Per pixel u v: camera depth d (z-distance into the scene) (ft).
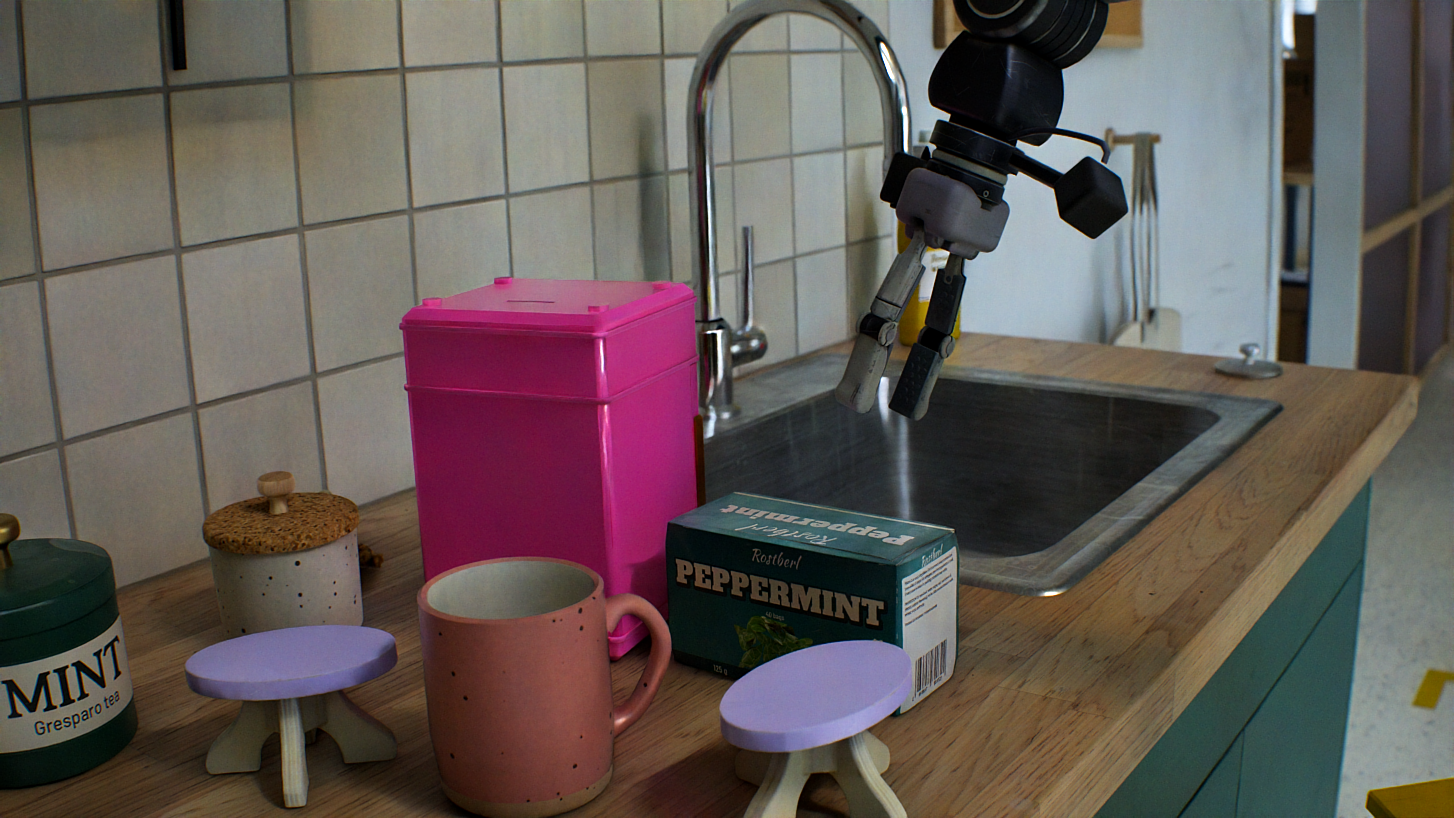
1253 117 9.487
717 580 2.440
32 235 2.668
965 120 2.283
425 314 2.536
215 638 2.679
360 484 3.460
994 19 2.215
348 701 2.172
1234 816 3.559
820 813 2.010
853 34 3.701
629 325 2.475
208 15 2.944
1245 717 3.502
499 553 2.578
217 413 3.090
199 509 3.075
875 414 4.703
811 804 2.036
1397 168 17.208
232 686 2.039
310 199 3.242
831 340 5.175
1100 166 2.111
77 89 2.707
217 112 2.997
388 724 2.317
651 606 2.116
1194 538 3.066
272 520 2.603
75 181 2.732
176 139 2.920
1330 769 4.662
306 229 3.248
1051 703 2.321
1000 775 2.094
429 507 2.617
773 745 1.868
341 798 2.071
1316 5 12.437
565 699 1.973
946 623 2.388
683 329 2.685
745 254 4.317
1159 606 2.702
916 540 2.345
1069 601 2.751
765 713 1.913
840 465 4.552
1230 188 9.151
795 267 4.940
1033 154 6.520
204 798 2.062
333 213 3.302
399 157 3.448
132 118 2.823
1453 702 8.733
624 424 2.493
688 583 2.480
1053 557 2.970
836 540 2.358
